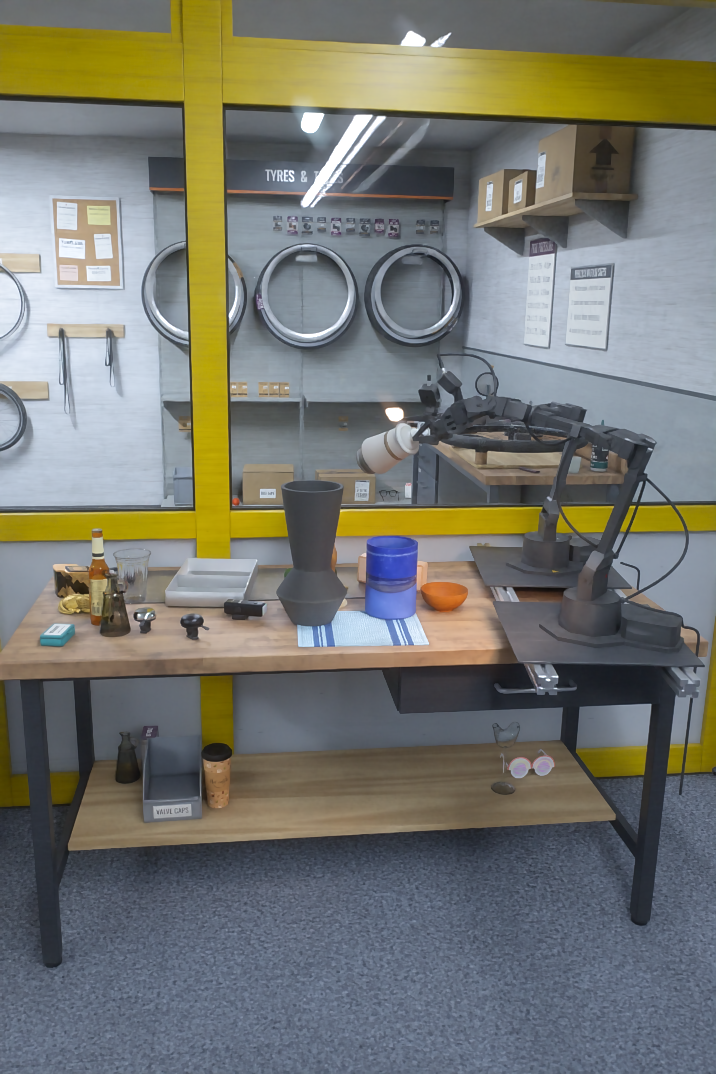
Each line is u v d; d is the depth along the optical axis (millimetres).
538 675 1772
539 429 4365
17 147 5941
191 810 2363
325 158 6190
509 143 5409
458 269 6274
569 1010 2034
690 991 2097
